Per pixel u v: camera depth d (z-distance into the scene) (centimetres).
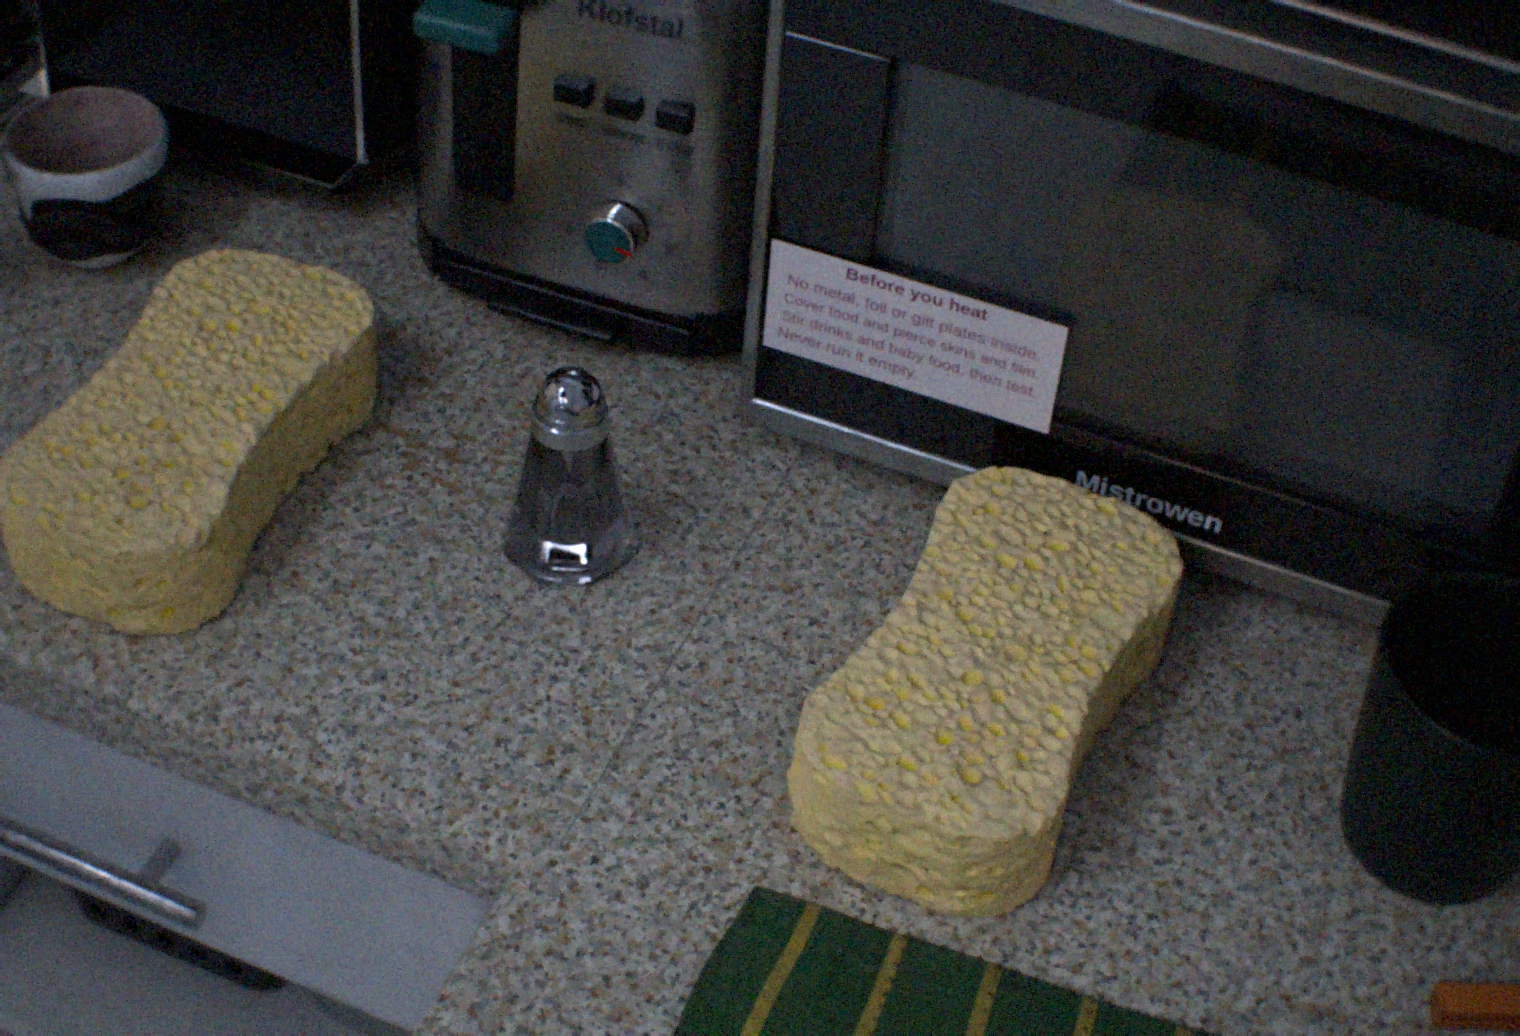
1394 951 76.7
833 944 74.7
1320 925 77.4
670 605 86.9
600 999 73.6
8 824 90.9
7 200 103.5
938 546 83.5
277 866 89.1
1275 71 72.9
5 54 111.6
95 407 86.2
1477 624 78.6
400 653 84.2
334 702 82.2
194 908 88.6
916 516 91.3
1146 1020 73.5
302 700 82.2
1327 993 75.3
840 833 76.6
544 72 89.3
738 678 84.4
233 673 82.9
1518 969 76.3
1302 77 72.6
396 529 89.0
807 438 91.8
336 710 82.0
